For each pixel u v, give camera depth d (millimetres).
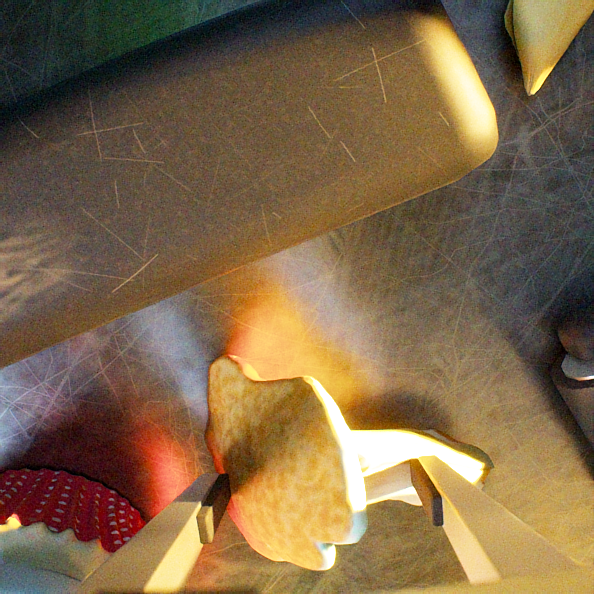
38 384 166
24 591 125
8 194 120
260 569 189
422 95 124
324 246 165
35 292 125
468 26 154
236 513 157
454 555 196
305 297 168
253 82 120
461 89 126
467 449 169
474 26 154
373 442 156
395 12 119
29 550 134
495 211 167
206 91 119
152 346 166
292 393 140
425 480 135
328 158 125
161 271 129
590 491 196
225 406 162
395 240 166
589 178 168
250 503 145
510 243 170
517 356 179
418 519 190
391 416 180
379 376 176
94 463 173
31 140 118
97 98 119
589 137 165
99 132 119
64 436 170
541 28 145
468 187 165
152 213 124
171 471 177
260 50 119
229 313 166
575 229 171
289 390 141
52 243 123
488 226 168
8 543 133
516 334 178
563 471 192
